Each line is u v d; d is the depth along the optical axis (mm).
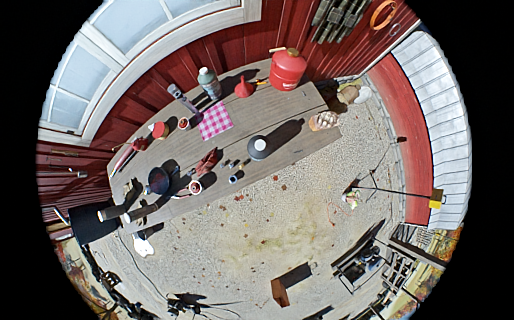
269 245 1431
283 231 1439
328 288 1381
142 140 547
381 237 1419
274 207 1450
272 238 1435
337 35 460
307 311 1344
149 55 271
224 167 587
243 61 648
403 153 1235
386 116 1374
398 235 1406
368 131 1493
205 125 594
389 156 1481
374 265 862
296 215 1447
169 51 321
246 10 267
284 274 1408
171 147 590
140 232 1259
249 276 1407
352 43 567
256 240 1433
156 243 1413
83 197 523
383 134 1496
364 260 1089
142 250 1399
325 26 381
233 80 605
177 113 597
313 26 422
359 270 925
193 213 1443
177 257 1410
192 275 1397
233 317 1338
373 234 1329
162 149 590
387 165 1475
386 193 1455
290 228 1440
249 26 384
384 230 1425
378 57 749
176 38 279
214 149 580
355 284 1367
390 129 1393
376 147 1485
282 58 415
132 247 1395
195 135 593
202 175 586
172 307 975
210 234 1433
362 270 891
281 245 1431
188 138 592
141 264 1379
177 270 1396
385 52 576
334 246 1426
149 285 1345
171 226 1432
